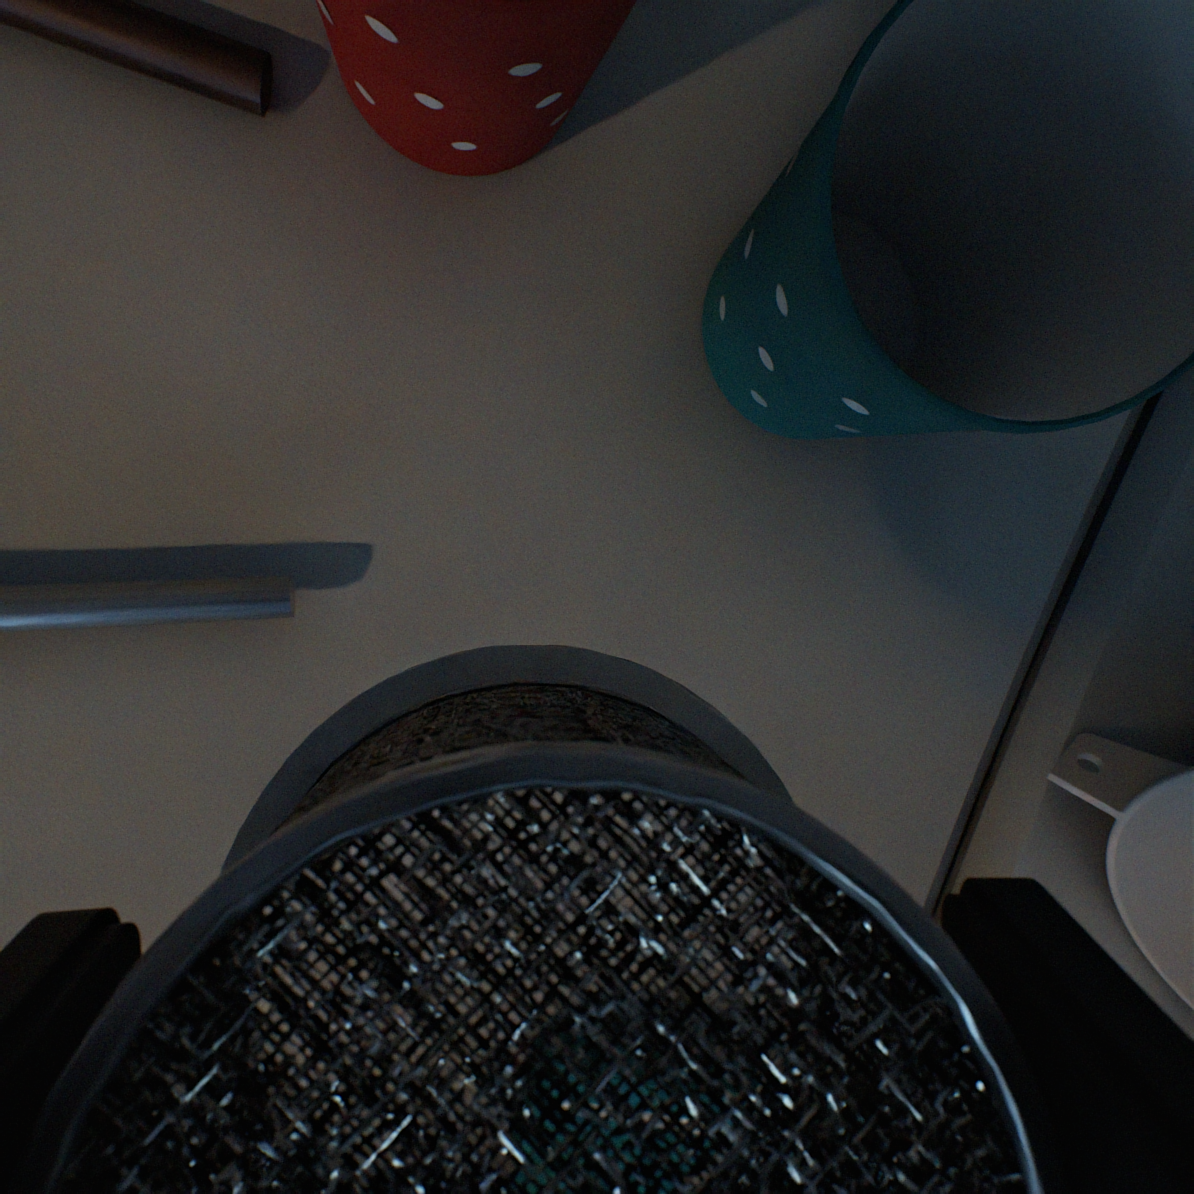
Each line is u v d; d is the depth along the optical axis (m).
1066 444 0.263
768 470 0.250
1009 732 0.275
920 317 0.249
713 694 0.250
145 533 0.226
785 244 0.176
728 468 0.248
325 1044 0.071
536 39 0.162
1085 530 0.272
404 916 0.071
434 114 0.196
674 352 0.245
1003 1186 0.075
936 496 0.258
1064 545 0.264
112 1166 0.070
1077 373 0.187
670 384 0.245
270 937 0.071
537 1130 0.072
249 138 0.226
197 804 0.231
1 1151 0.072
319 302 0.230
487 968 0.072
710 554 0.249
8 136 0.219
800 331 0.180
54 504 0.223
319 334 0.231
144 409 0.225
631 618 0.246
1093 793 0.253
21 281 0.220
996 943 0.083
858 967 0.074
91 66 0.221
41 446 0.222
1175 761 0.272
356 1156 0.241
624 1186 0.072
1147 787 0.241
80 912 0.089
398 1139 0.071
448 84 0.180
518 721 0.091
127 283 0.224
